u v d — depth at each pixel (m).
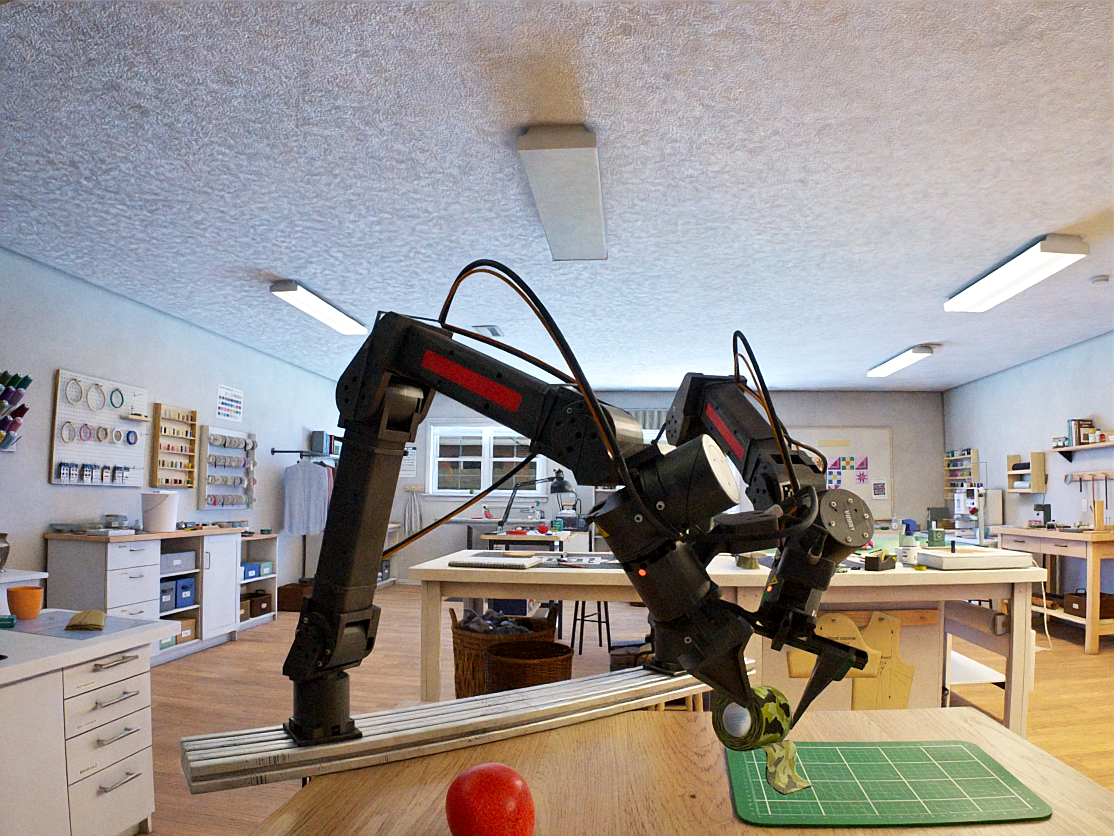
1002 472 6.902
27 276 3.673
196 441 5.469
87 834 1.771
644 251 3.777
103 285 4.278
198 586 4.732
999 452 6.971
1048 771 0.624
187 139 2.474
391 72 2.111
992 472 7.123
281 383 6.922
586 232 3.263
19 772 1.554
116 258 3.772
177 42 1.878
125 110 2.229
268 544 6.174
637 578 0.551
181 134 2.433
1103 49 1.721
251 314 5.124
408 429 0.712
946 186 2.782
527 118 2.408
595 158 2.521
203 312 5.037
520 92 2.239
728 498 0.510
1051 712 3.260
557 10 1.815
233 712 3.447
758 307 4.848
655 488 0.524
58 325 3.946
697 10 1.793
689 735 0.814
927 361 6.565
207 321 5.312
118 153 2.539
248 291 4.523
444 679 4.313
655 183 2.925
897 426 8.441
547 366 0.661
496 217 3.327
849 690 2.489
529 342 6.111
